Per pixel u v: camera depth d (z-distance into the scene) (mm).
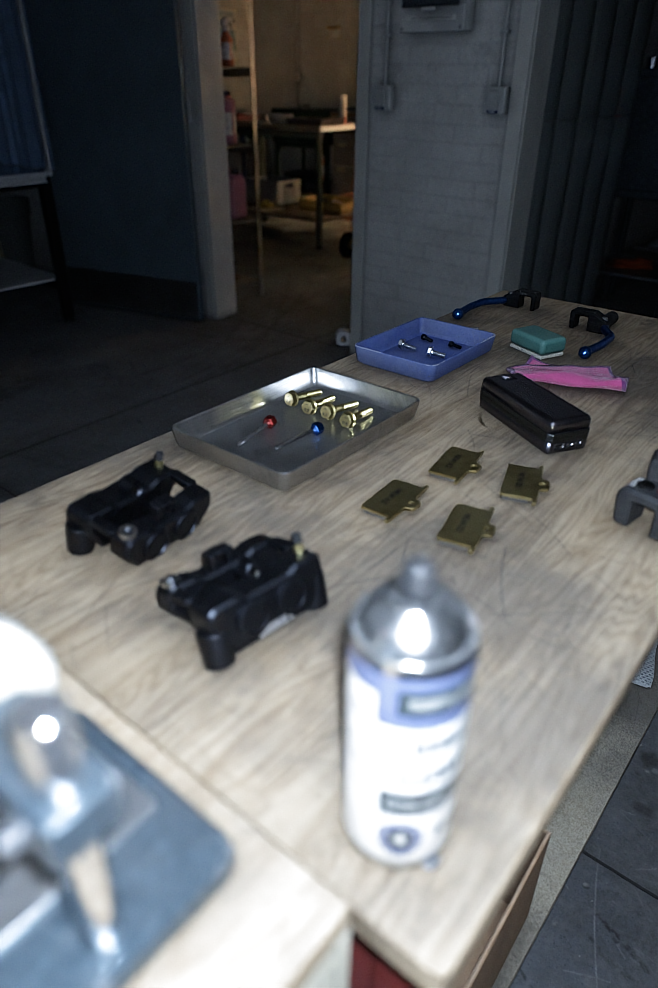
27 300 4304
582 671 532
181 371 3280
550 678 526
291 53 7943
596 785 1022
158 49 3309
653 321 1307
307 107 8086
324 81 7815
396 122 2827
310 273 4942
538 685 520
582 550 669
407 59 2696
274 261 5259
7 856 231
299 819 425
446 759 359
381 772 361
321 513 724
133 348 3554
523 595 610
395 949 368
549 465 817
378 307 3242
